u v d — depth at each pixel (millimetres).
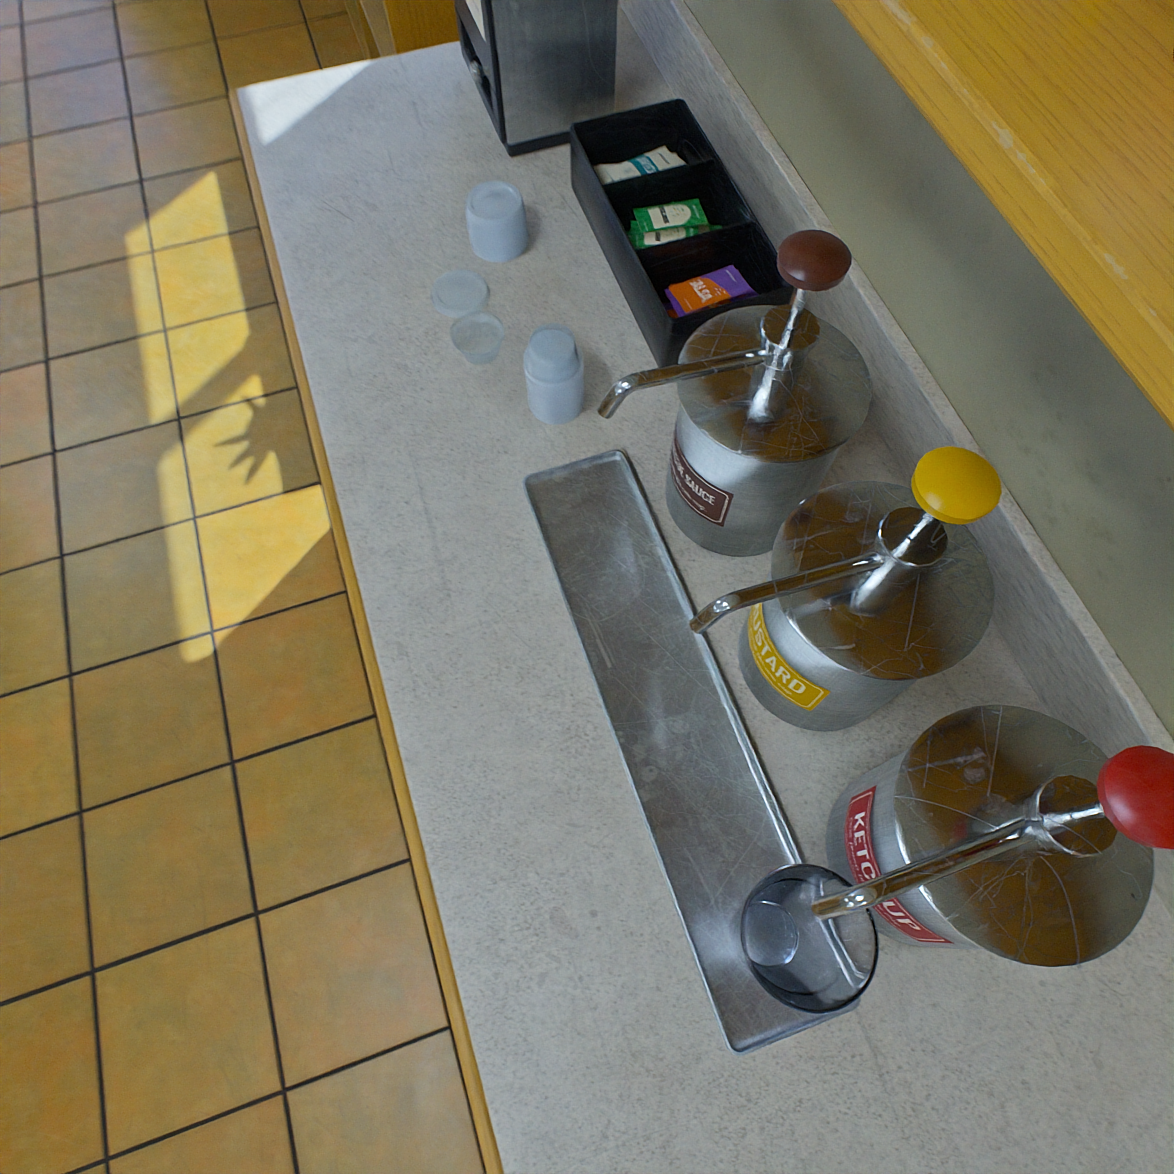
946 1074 594
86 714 1636
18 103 2447
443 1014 1404
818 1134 579
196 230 2215
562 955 629
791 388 620
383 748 1605
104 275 2146
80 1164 1315
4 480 1875
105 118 2416
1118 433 564
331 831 1536
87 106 2440
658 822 667
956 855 435
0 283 2136
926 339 738
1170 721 598
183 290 2122
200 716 1632
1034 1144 575
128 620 1723
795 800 678
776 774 688
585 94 971
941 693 717
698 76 979
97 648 1696
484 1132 581
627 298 902
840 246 510
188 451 1906
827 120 782
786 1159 572
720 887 646
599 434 837
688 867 652
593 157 965
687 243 851
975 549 565
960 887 470
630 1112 585
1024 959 455
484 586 764
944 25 318
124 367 2014
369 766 1588
